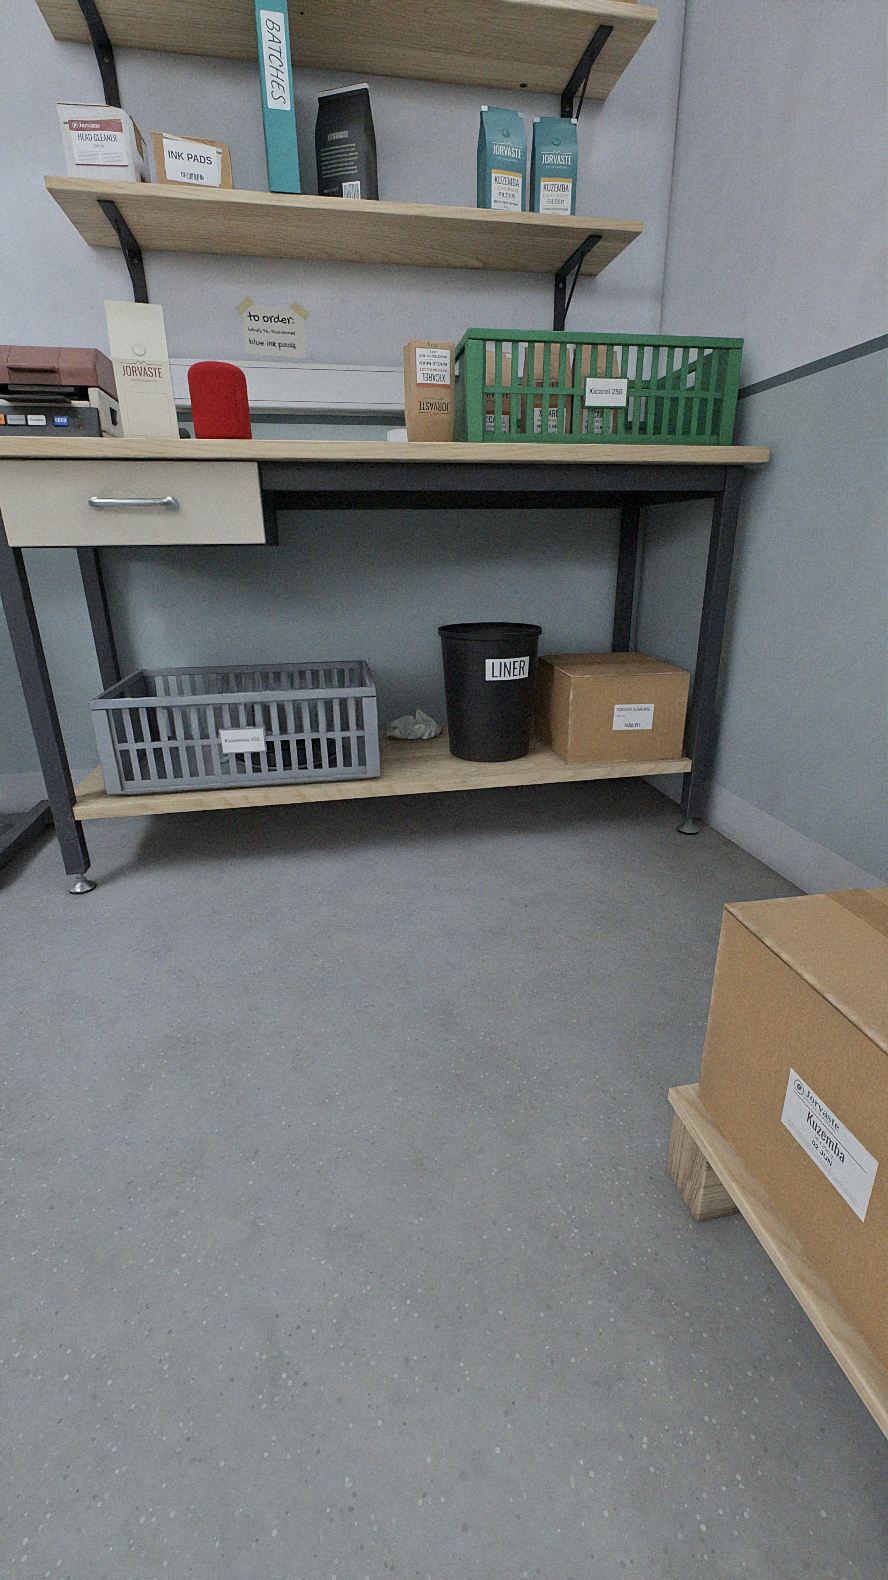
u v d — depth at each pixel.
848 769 1.294
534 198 1.515
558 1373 0.610
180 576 1.817
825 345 1.269
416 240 1.542
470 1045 1.012
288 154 1.350
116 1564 0.499
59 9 1.344
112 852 1.679
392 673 2.016
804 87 1.271
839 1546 0.503
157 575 1.806
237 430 1.252
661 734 1.658
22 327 1.576
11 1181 0.804
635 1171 0.805
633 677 1.600
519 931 1.309
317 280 1.654
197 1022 1.070
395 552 1.902
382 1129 0.868
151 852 1.676
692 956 1.222
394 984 1.156
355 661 1.838
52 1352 0.631
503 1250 0.717
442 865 1.585
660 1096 0.914
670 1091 0.771
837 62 1.192
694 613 1.781
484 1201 0.771
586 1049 1.001
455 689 1.641
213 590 1.845
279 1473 0.547
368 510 1.852
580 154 1.671
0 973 1.202
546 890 1.464
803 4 1.258
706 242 1.606
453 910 1.388
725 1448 0.558
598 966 1.197
